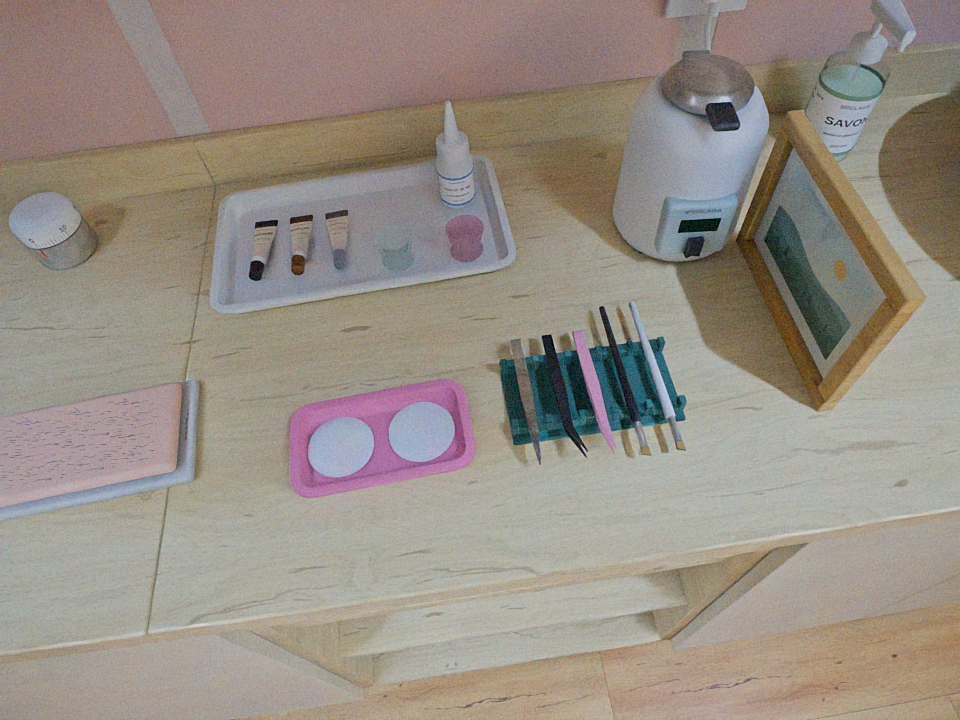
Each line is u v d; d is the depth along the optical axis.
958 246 0.611
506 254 0.619
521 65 0.661
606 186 0.683
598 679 1.179
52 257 0.636
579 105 0.695
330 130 0.678
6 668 0.566
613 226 0.649
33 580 0.473
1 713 0.755
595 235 0.643
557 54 0.656
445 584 0.457
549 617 0.908
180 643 0.570
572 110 0.699
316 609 0.453
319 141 0.688
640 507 0.482
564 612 0.911
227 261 0.637
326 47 0.617
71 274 0.651
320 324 0.597
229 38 0.596
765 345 0.558
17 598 0.466
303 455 0.512
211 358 0.581
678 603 0.910
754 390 0.533
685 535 0.468
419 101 0.680
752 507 0.477
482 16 0.613
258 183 0.715
